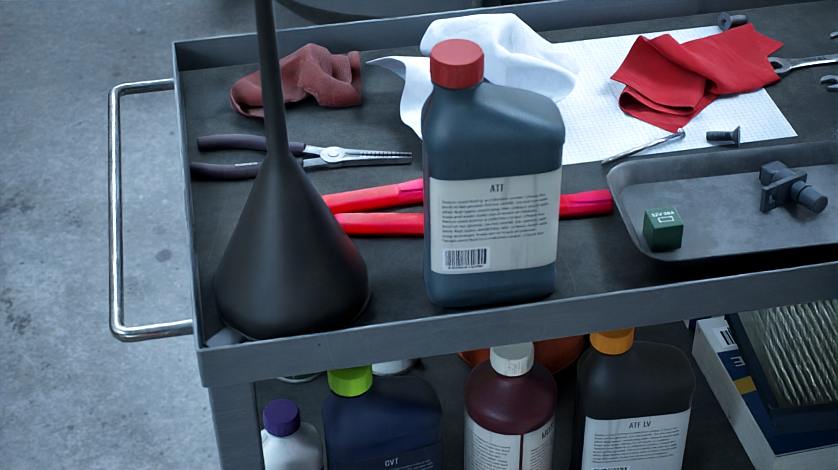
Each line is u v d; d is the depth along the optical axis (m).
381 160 1.223
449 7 2.532
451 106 0.963
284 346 1.002
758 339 1.394
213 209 1.179
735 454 1.369
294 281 1.021
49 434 2.090
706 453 1.370
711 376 1.435
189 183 1.213
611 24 1.423
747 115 1.281
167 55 2.978
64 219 2.518
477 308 1.072
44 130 2.753
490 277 1.054
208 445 2.067
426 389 1.216
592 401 1.220
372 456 1.199
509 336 1.039
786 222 1.133
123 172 2.633
